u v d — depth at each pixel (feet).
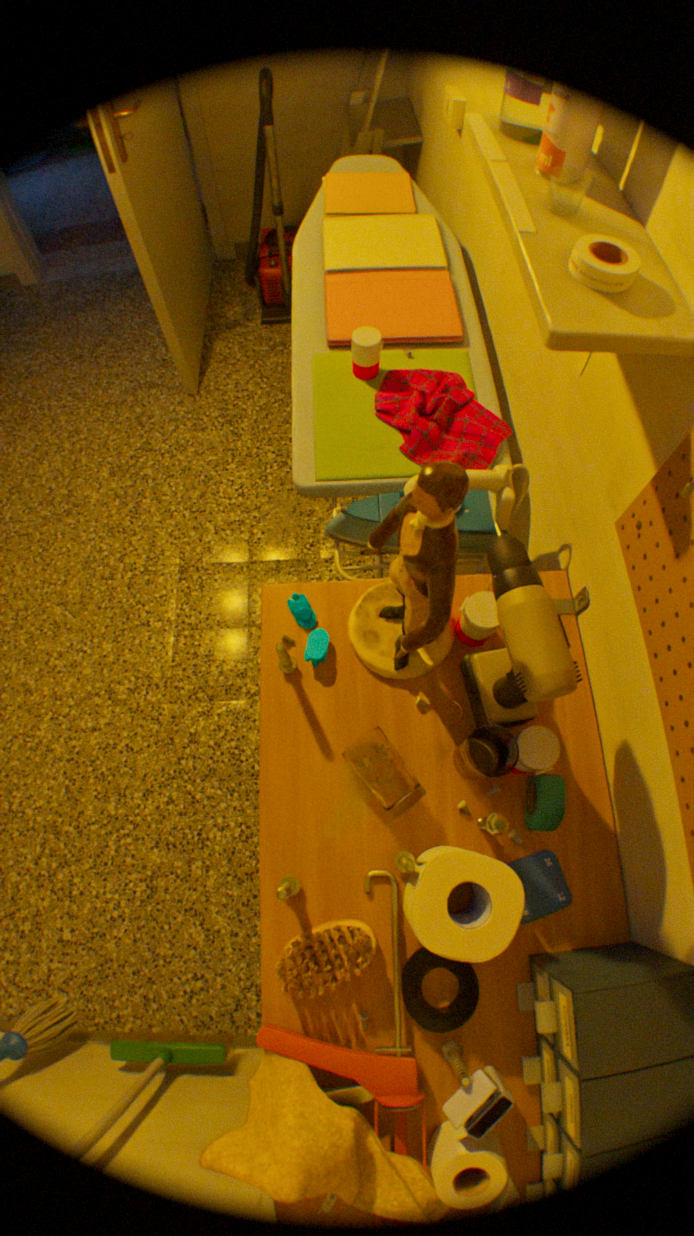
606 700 2.168
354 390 3.034
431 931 1.703
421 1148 1.685
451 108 3.309
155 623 5.630
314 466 2.852
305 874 2.036
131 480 6.268
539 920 1.971
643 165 1.460
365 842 2.077
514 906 1.727
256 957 4.536
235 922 4.636
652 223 1.507
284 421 6.557
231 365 6.901
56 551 5.941
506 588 1.712
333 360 3.118
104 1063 3.647
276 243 6.801
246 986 4.452
